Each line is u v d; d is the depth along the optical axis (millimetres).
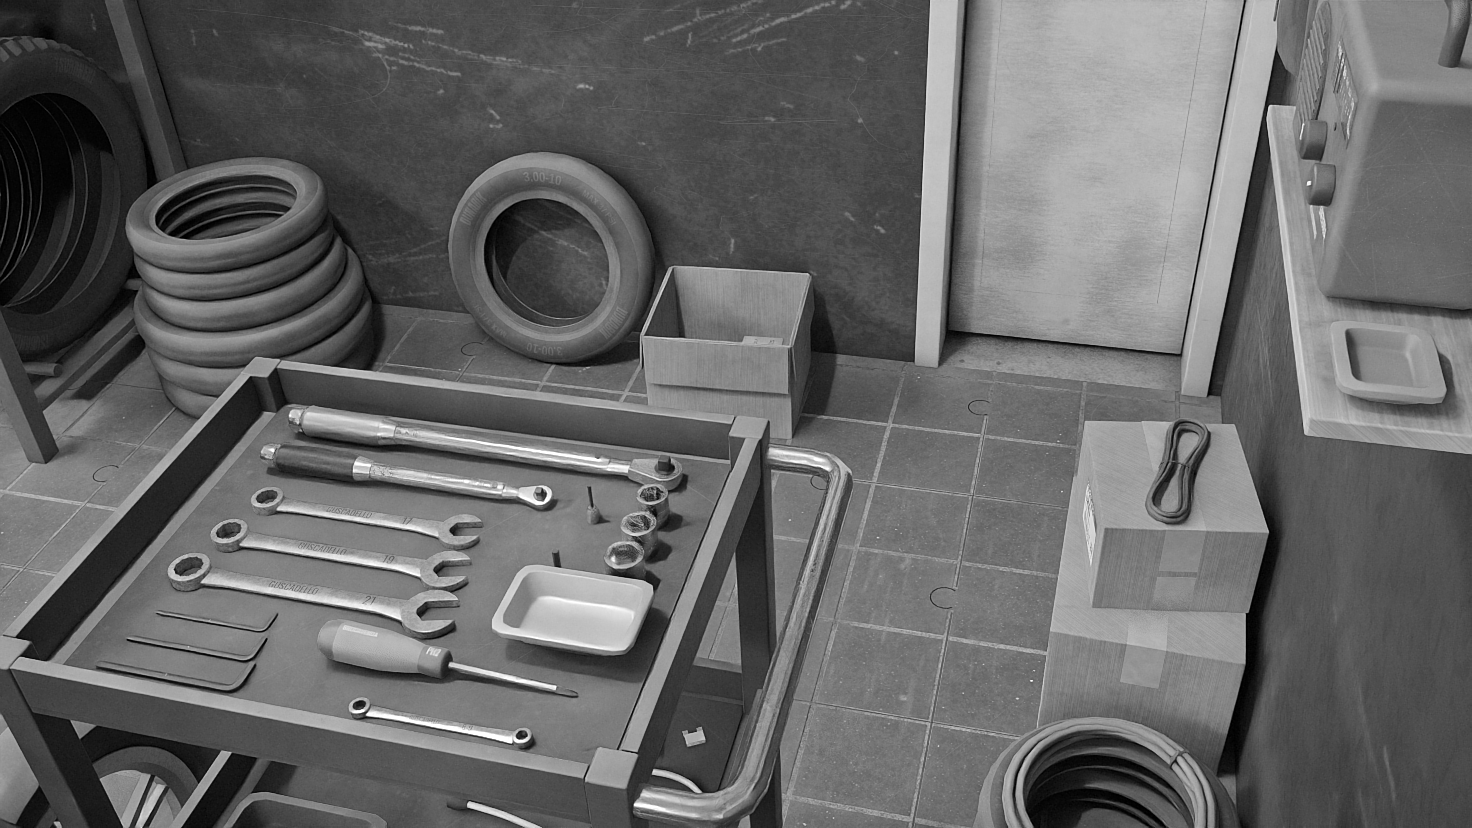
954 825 1791
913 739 1907
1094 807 1803
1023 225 2517
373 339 2715
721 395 2428
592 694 996
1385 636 1155
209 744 979
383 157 2664
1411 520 1117
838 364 2641
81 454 2512
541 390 2612
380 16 2483
